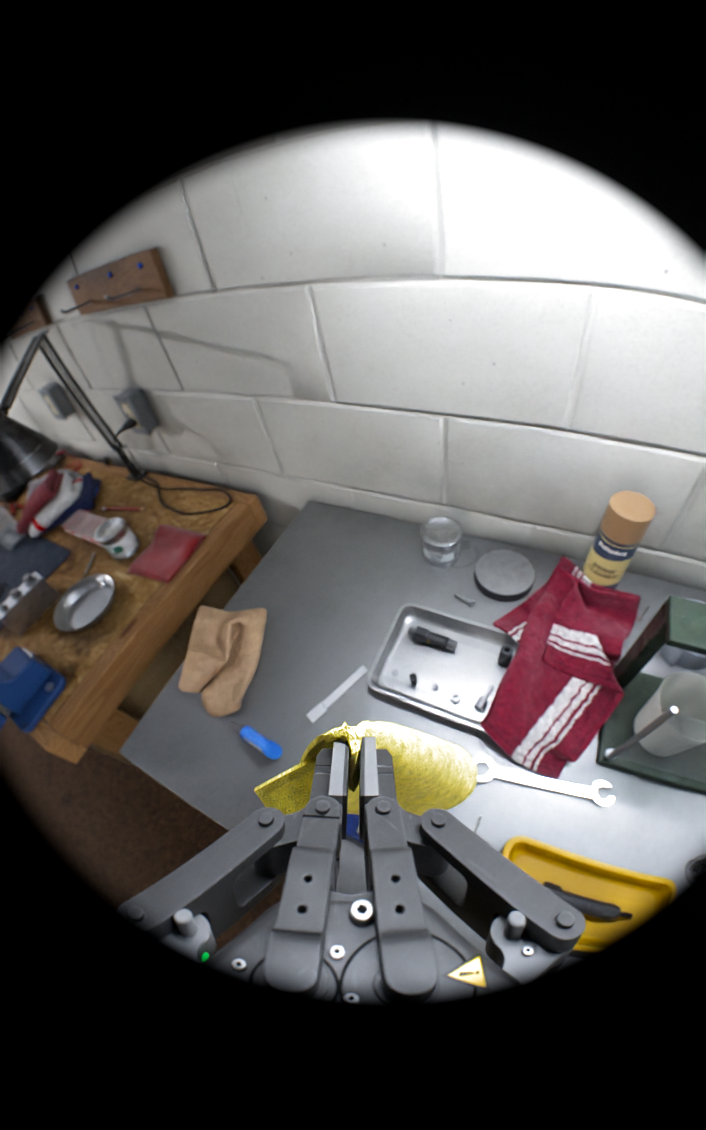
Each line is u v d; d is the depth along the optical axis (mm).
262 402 773
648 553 658
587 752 517
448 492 753
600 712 527
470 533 813
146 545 917
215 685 624
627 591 677
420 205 416
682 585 668
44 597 808
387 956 73
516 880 100
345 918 89
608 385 488
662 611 433
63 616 767
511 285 450
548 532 724
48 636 767
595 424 536
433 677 619
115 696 728
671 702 507
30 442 529
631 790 476
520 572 706
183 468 1091
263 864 114
